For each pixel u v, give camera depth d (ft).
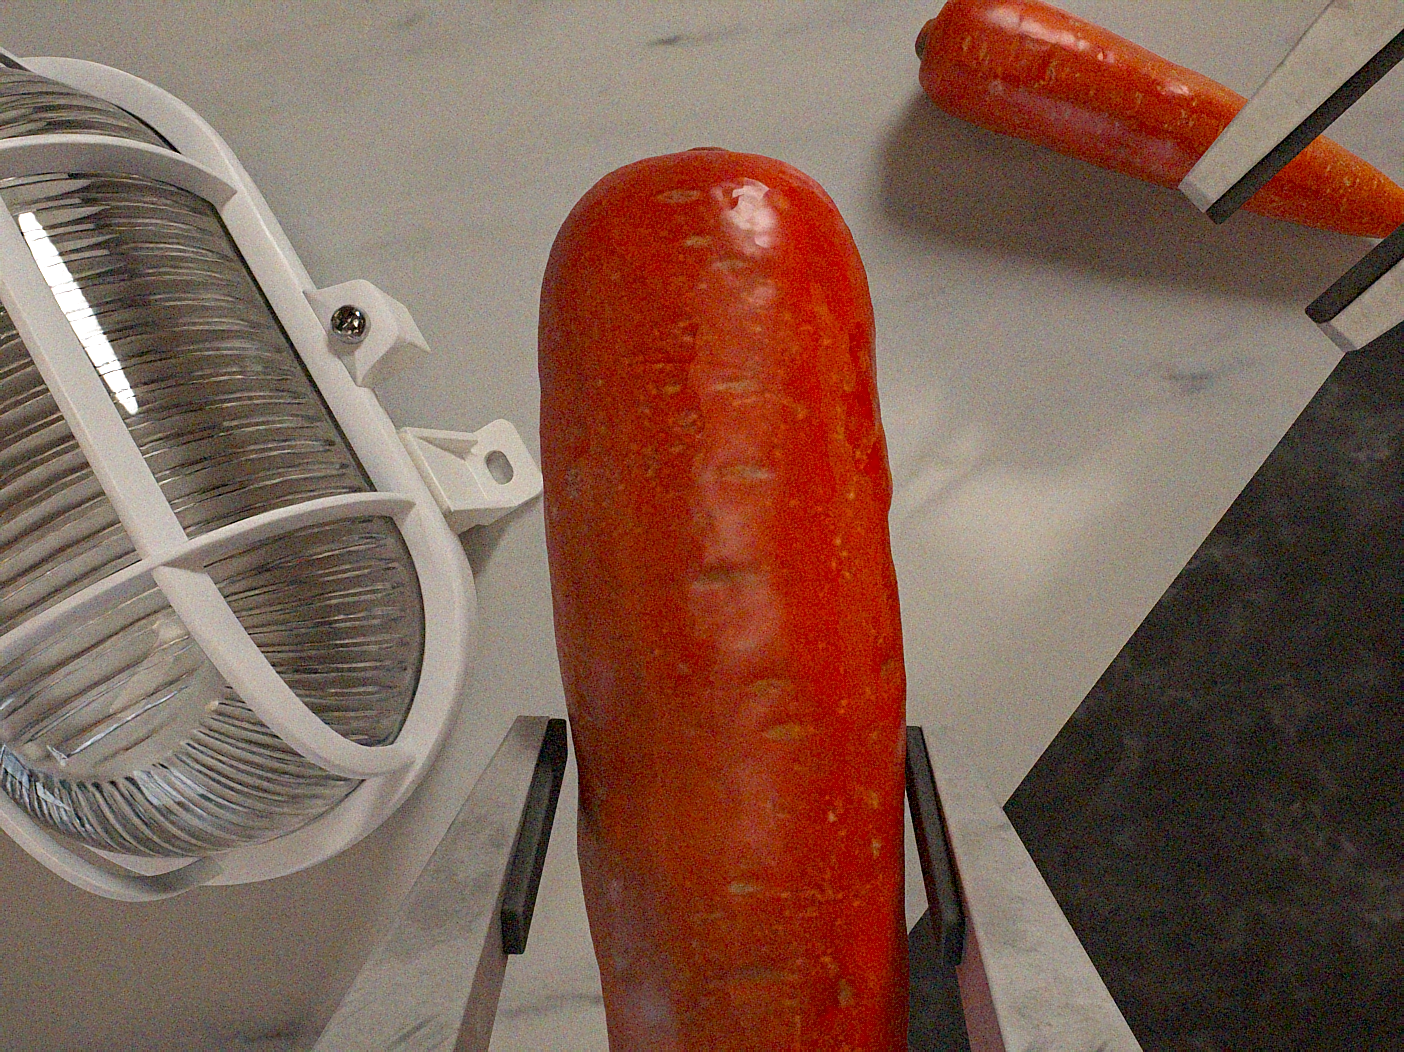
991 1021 0.348
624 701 0.423
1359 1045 1.289
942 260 1.350
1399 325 1.315
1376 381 1.315
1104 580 1.324
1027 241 1.344
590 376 0.434
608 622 0.425
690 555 0.414
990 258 1.347
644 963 0.416
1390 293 0.393
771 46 1.373
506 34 1.396
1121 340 1.333
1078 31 1.220
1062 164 1.345
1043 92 1.227
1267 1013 1.298
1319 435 1.317
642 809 0.418
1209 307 1.328
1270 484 1.318
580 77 1.388
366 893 1.369
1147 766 1.316
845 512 0.430
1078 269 1.339
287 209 1.407
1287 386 1.318
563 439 0.444
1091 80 1.217
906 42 1.363
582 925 1.351
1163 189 1.336
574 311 0.443
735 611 0.413
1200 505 1.320
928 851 0.418
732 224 0.430
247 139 1.413
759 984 0.407
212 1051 1.375
